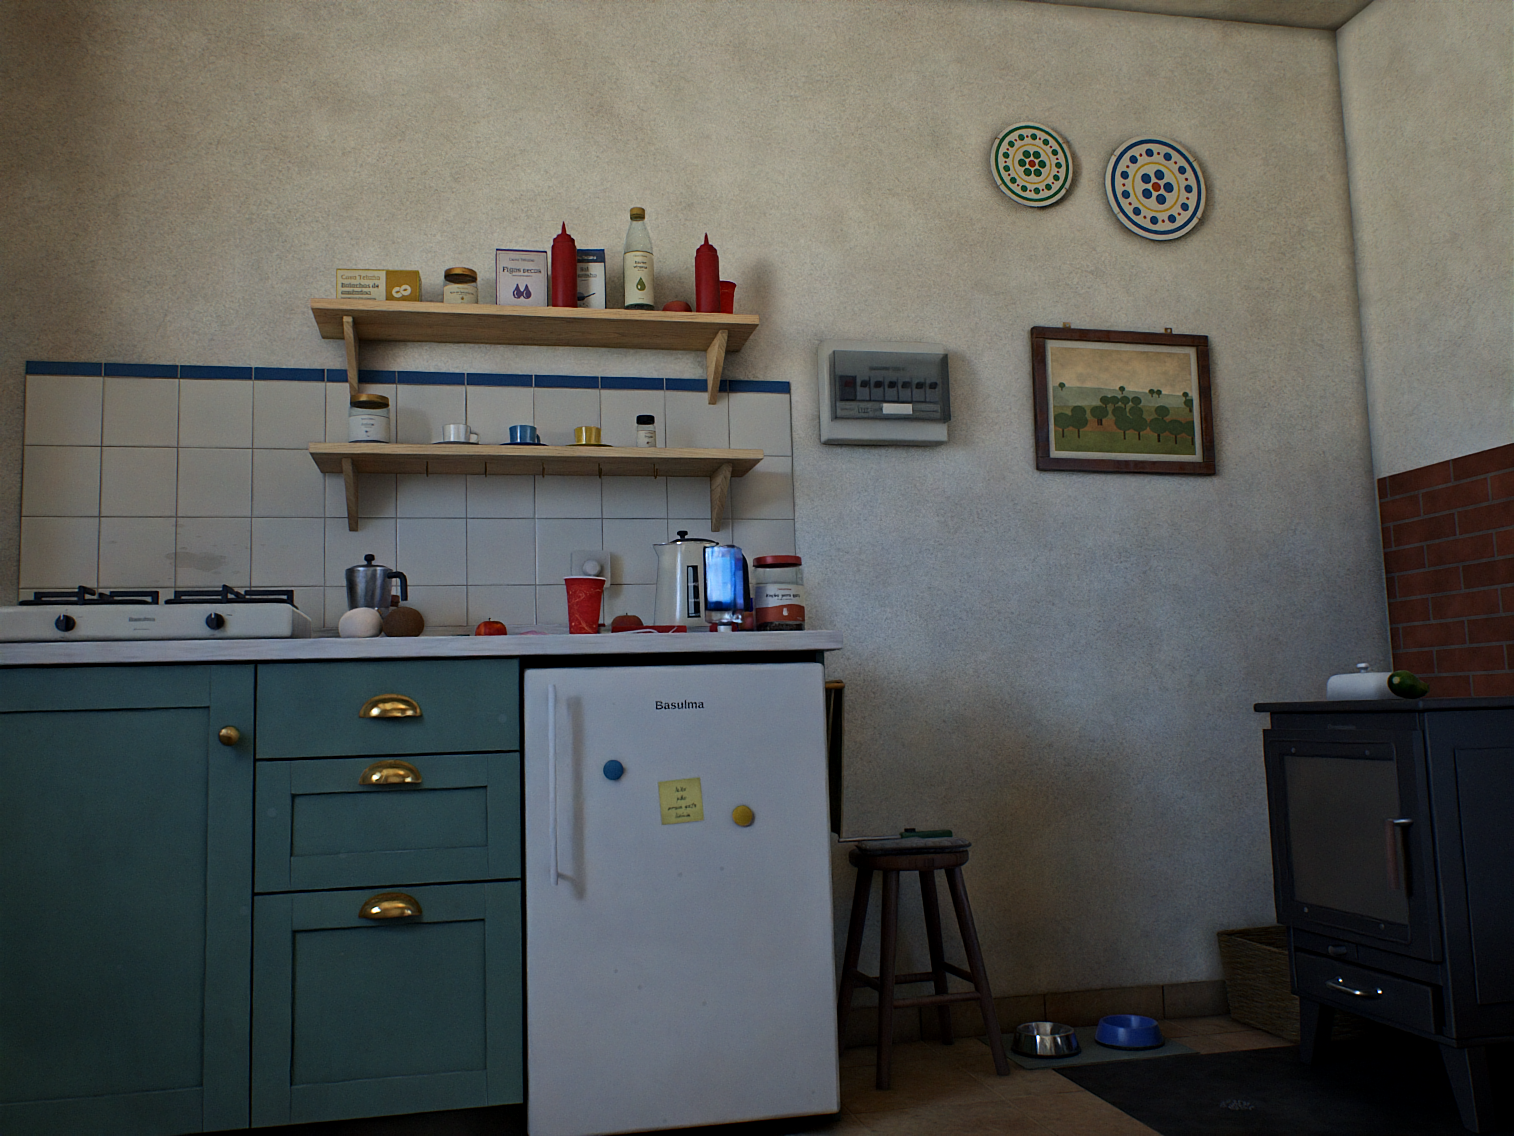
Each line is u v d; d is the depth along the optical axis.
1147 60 3.361
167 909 2.107
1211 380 3.290
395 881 2.180
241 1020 2.104
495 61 2.986
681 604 2.653
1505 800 2.285
